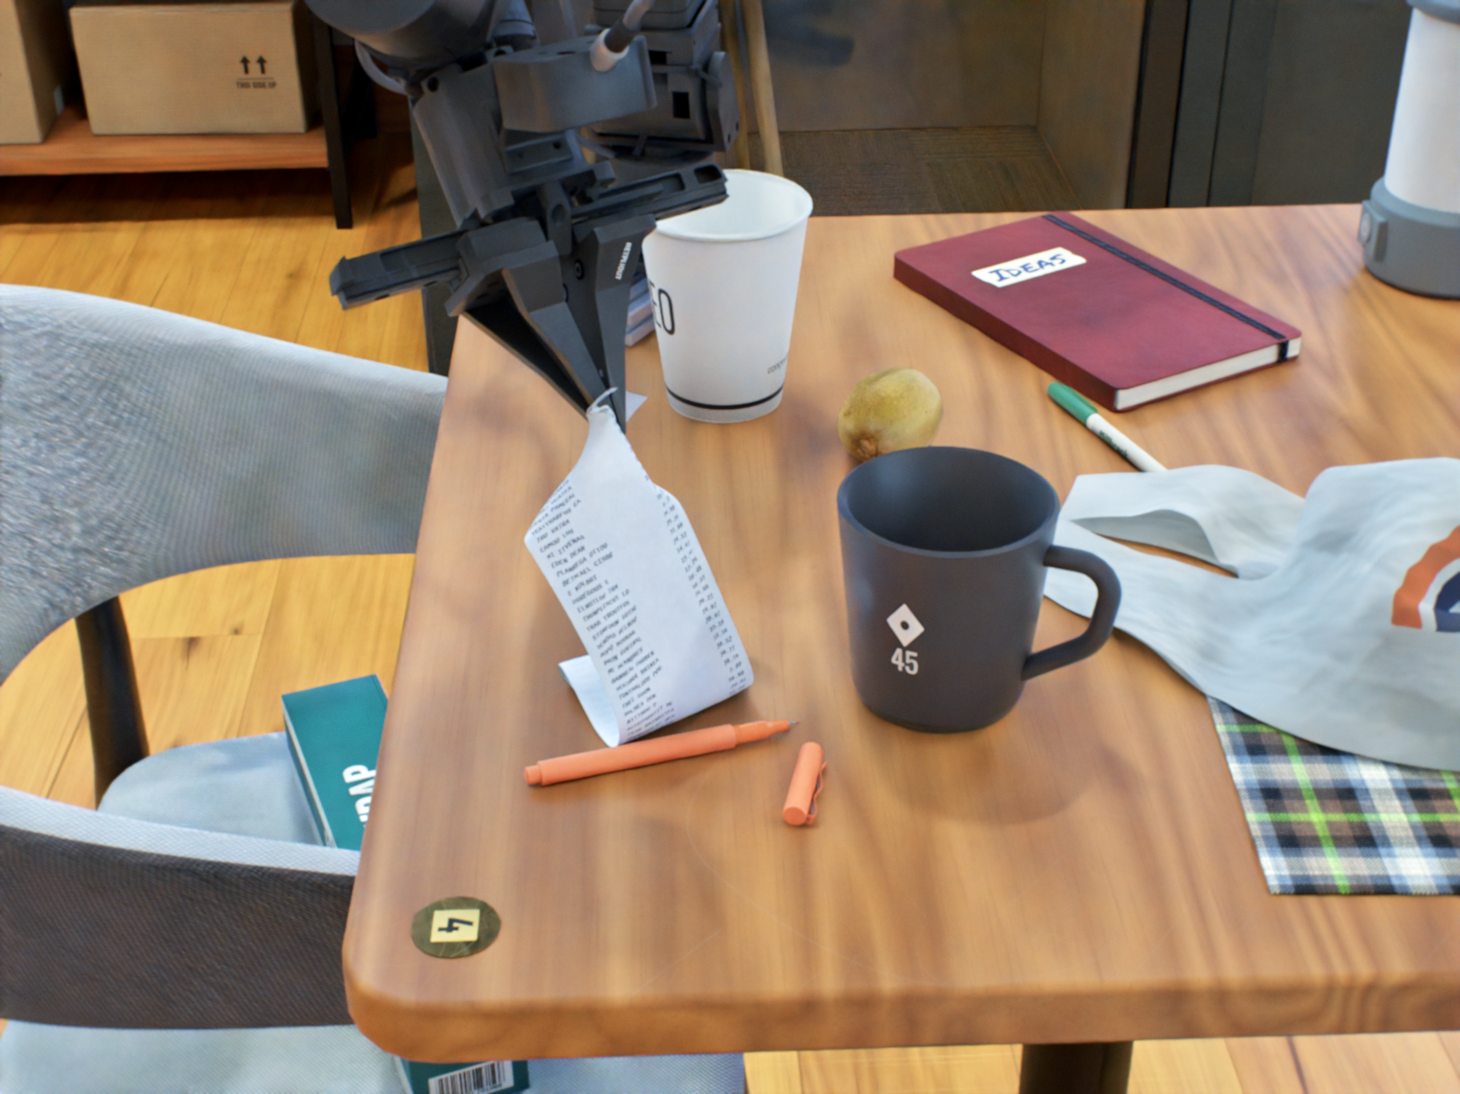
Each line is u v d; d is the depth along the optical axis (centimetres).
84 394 118.0
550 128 71.2
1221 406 106.2
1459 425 104.2
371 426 122.0
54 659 219.4
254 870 83.7
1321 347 112.1
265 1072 105.2
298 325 291.5
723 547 94.6
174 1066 105.7
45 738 207.2
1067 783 79.2
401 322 292.1
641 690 79.5
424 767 80.5
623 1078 104.6
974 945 71.4
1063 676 85.4
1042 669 81.5
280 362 120.8
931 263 118.9
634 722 79.7
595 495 77.9
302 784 121.9
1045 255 119.7
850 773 79.9
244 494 123.0
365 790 115.5
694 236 98.5
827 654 87.0
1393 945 71.2
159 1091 104.2
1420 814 77.1
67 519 118.6
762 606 90.3
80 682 215.7
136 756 131.6
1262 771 79.5
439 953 71.2
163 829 84.3
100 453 119.2
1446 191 114.5
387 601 228.6
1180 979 69.9
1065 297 114.6
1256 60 247.9
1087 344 109.4
